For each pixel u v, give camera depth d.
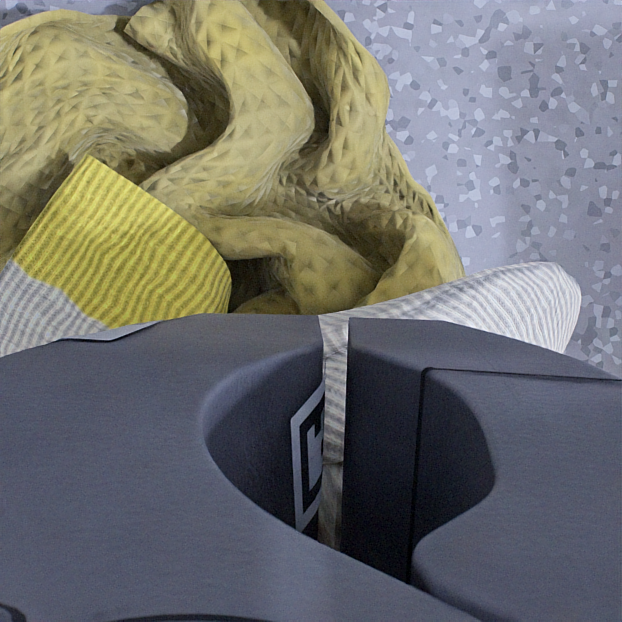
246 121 0.290
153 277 0.288
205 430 0.115
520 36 0.331
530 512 0.097
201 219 0.295
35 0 0.328
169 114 0.306
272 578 0.087
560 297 0.230
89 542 0.091
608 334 0.332
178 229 0.289
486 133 0.331
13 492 0.097
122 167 0.311
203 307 0.290
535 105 0.331
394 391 0.134
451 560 0.090
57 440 0.106
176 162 0.293
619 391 0.122
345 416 0.168
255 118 0.290
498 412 0.114
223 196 0.297
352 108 0.294
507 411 0.115
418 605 0.085
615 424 0.112
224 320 0.159
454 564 0.090
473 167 0.331
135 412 0.112
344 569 0.089
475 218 0.331
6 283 0.284
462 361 0.133
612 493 0.100
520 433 0.110
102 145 0.315
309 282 0.291
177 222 0.289
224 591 0.086
